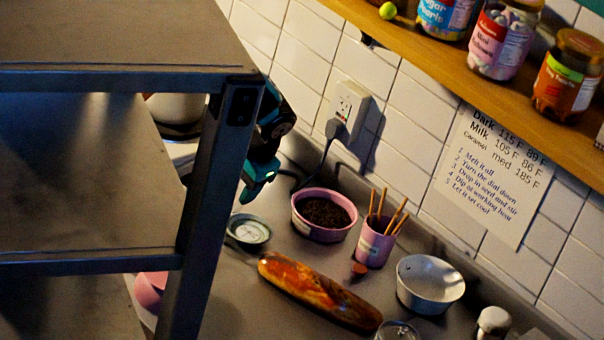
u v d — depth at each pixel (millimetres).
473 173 2069
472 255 2126
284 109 1787
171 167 1304
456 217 2130
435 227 2174
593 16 1804
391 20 1885
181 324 1228
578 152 1665
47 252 1122
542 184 1964
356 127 2224
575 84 1682
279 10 2322
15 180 1205
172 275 1209
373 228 2156
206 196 1124
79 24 1057
